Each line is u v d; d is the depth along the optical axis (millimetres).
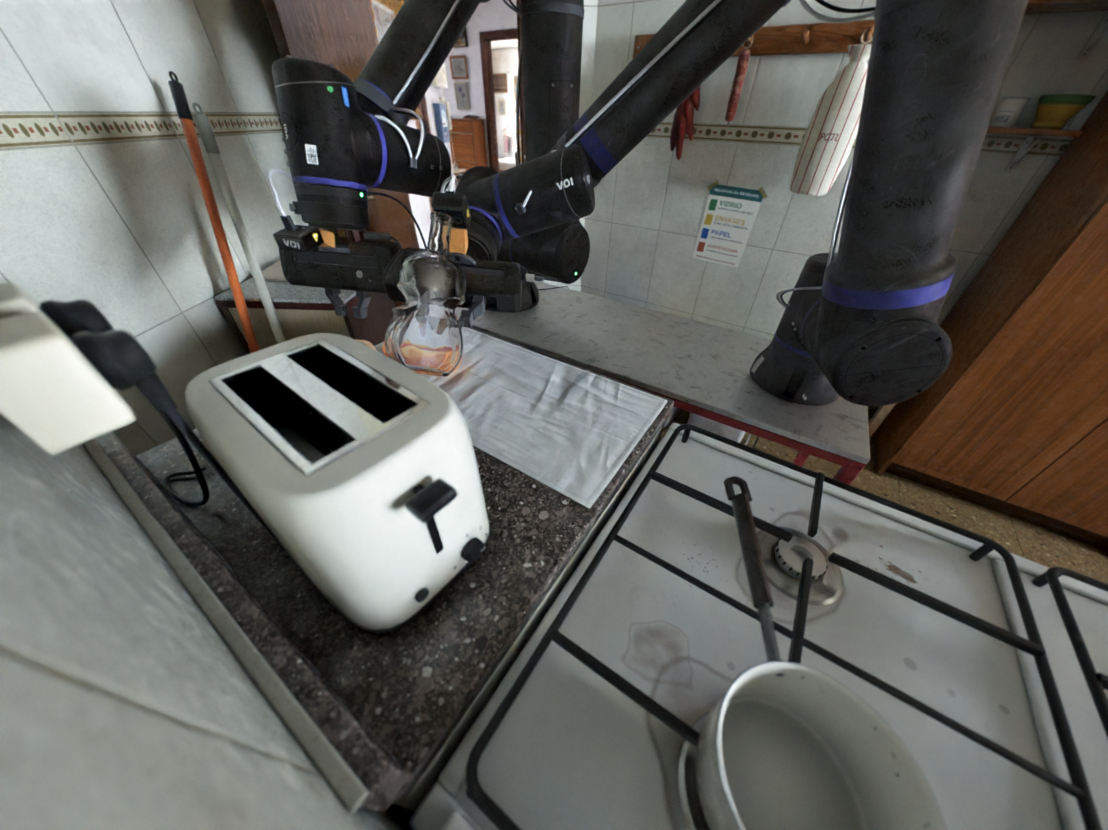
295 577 387
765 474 576
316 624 352
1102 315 1108
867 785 259
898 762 237
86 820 77
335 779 228
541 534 434
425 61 663
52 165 682
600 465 520
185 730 139
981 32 373
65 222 704
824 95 1167
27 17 639
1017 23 375
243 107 1083
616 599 421
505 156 9356
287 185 1268
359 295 617
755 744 290
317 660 329
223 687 209
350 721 254
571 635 391
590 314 1182
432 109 3176
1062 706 319
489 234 575
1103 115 1169
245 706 215
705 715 339
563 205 566
